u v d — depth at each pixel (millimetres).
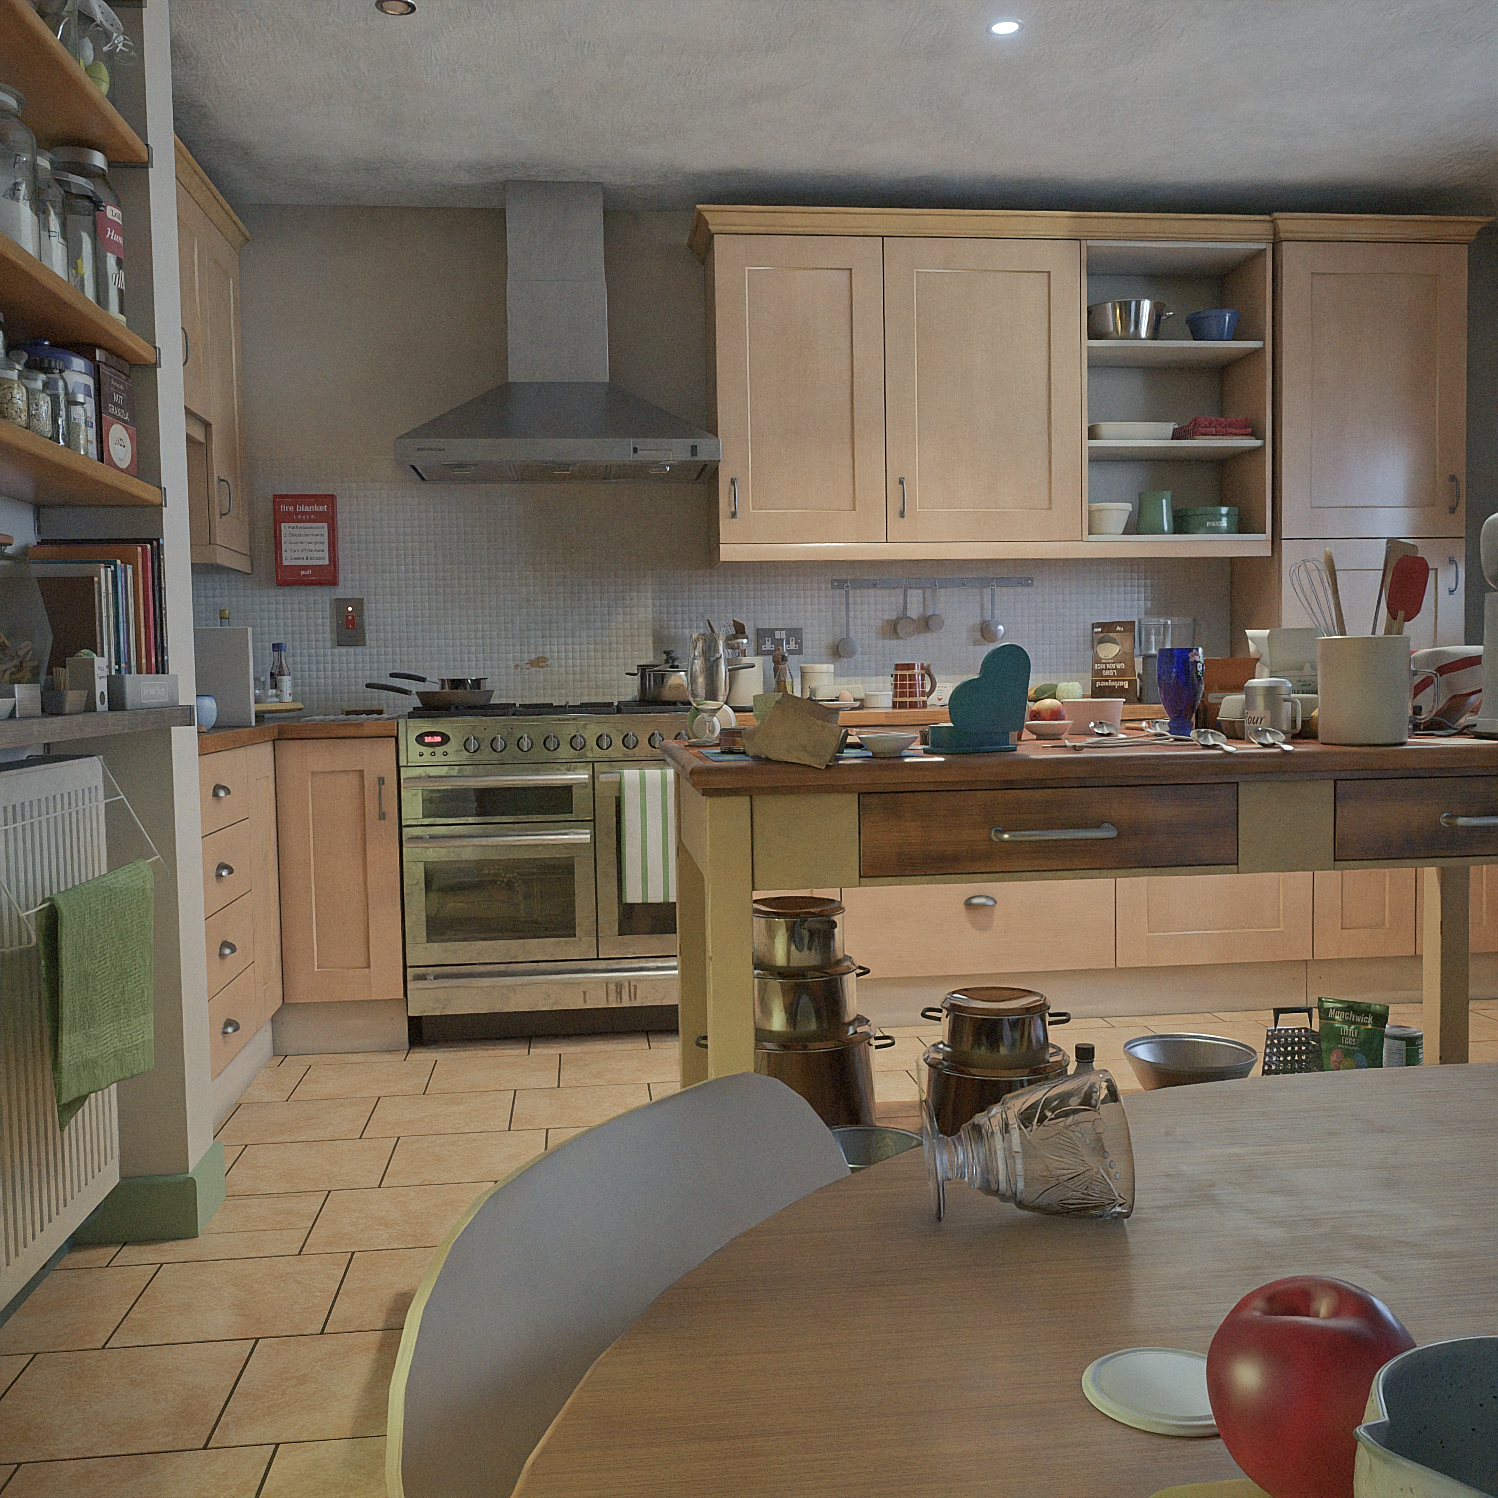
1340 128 3940
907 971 4140
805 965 2439
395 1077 3755
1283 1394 466
